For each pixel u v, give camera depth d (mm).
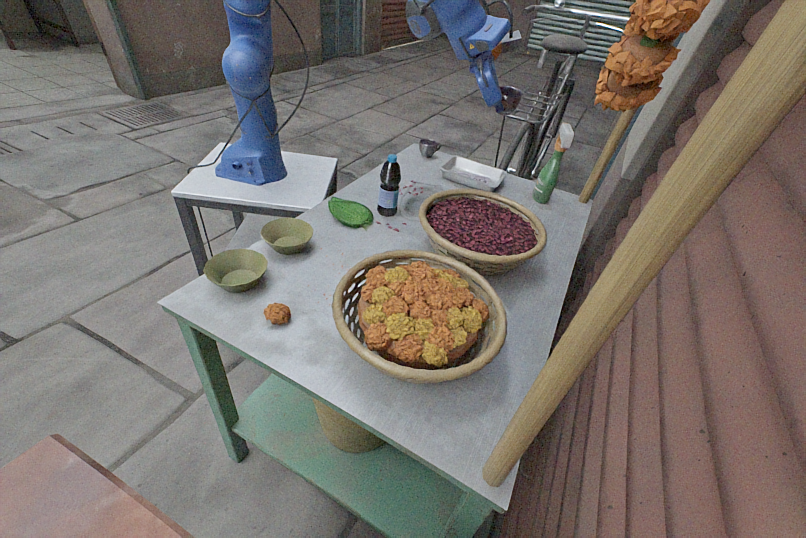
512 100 922
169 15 3062
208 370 831
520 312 808
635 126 1495
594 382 737
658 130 1107
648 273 275
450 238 845
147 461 1111
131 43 2912
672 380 454
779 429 305
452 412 608
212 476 1098
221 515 1032
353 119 3444
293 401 1079
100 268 1656
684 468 370
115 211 1966
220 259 770
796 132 461
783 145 463
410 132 3383
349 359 661
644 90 286
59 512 404
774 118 206
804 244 373
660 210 251
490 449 571
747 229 446
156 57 3085
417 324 595
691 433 391
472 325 625
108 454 1116
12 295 1499
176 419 1211
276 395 1086
